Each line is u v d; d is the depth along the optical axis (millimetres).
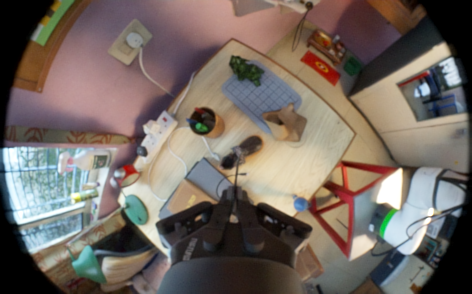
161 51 337
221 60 439
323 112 395
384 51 517
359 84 821
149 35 252
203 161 420
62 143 165
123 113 375
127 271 426
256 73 374
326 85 1019
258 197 419
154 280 548
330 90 1014
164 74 424
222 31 468
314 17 841
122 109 361
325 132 394
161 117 428
